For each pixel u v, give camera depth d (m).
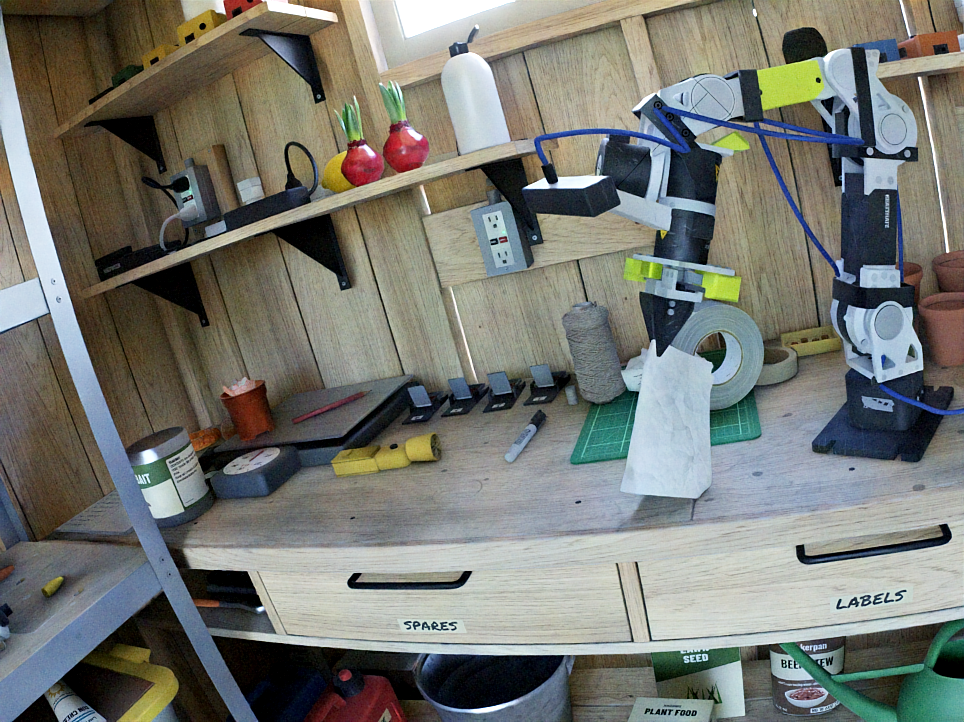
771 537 0.624
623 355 1.246
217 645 1.523
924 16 0.839
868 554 0.612
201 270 1.497
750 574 0.701
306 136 1.302
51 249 0.768
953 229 0.934
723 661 1.116
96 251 1.372
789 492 0.646
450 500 0.856
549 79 1.121
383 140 1.204
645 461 0.669
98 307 1.365
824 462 0.677
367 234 1.331
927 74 0.796
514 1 1.080
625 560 0.685
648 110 0.590
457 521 0.796
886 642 1.252
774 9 0.958
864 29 0.918
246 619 1.054
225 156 1.371
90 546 0.946
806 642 1.054
